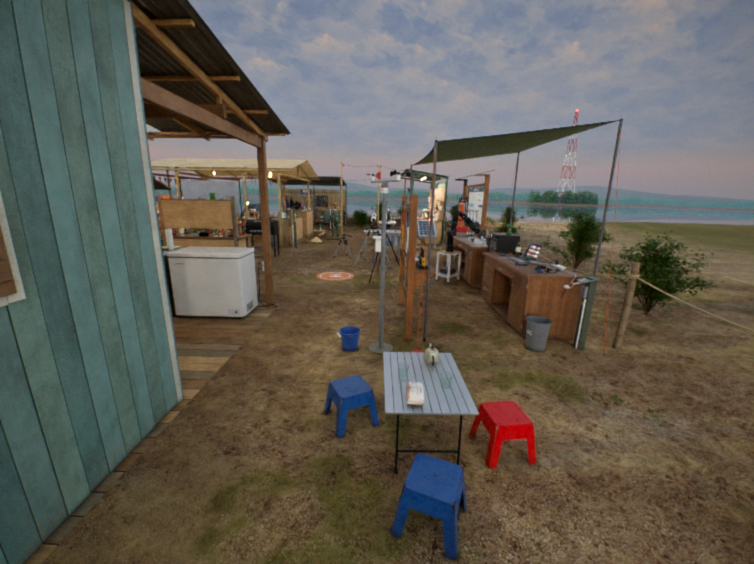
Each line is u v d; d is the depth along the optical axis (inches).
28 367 54.51
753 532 61.13
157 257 88.19
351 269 290.93
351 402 87.06
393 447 83.47
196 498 67.46
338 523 63.21
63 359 61.17
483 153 170.80
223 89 127.29
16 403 52.62
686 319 181.27
